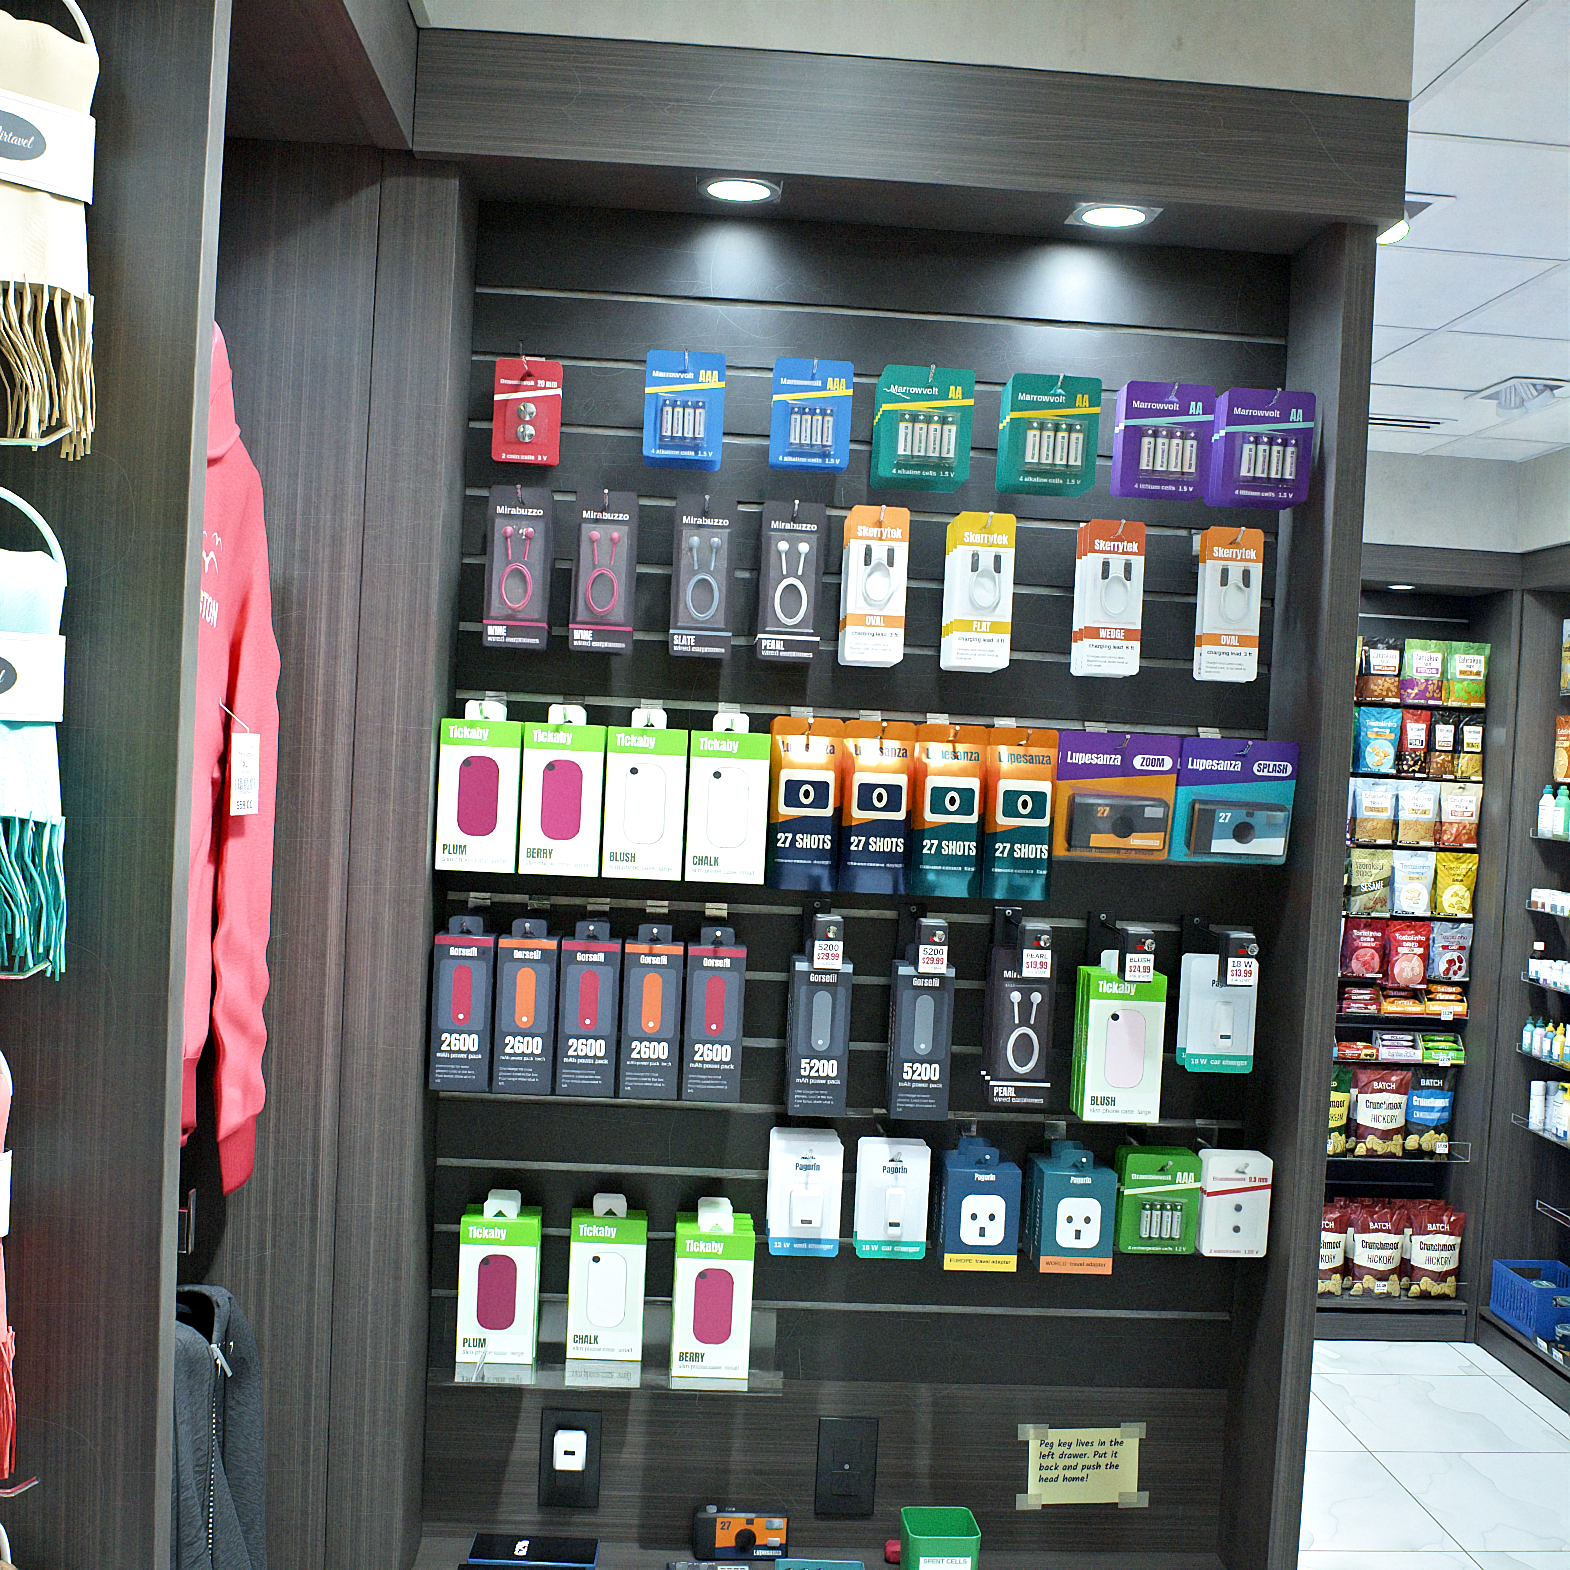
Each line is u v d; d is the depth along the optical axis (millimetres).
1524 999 5755
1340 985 6063
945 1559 1957
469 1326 1989
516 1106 2069
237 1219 1879
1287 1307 1948
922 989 1947
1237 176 1878
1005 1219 1959
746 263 2055
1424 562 5700
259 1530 1750
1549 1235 5785
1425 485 5680
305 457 1859
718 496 2061
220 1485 1593
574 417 2049
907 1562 1968
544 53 1833
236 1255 1880
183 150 1205
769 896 2079
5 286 1135
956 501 2077
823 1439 2097
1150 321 2084
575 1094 1934
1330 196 1885
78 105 1142
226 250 1848
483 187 1987
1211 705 2102
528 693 2068
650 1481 2092
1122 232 2040
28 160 1115
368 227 1856
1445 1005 5909
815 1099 1944
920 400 1945
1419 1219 5838
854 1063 2090
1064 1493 2120
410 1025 1883
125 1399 1229
